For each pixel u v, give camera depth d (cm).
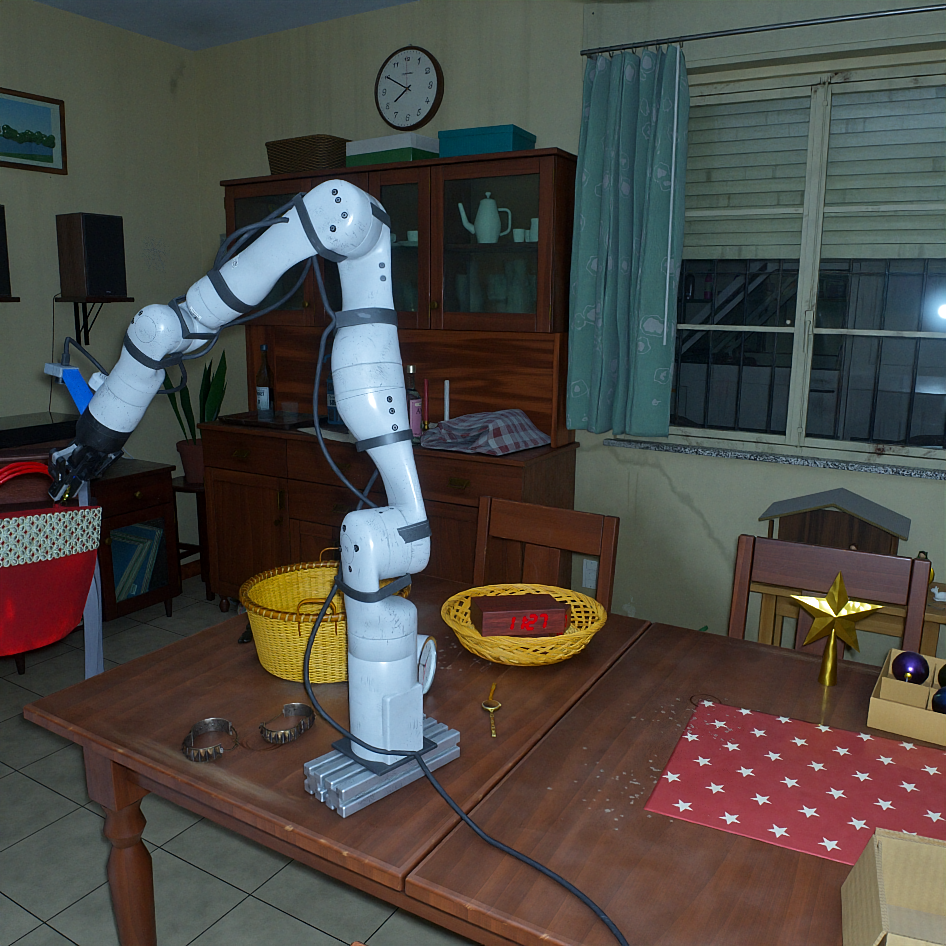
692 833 98.2
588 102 270.2
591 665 145.3
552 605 142.9
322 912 186.0
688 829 99.0
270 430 332.7
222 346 403.8
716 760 114.5
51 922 179.6
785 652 151.1
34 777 236.6
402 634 102.8
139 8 322.7
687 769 112.2
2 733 260.6
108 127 347.3
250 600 137.6
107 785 127.6
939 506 255.0
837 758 114.7
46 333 334.4
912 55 237.1
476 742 119.1
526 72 299.9
